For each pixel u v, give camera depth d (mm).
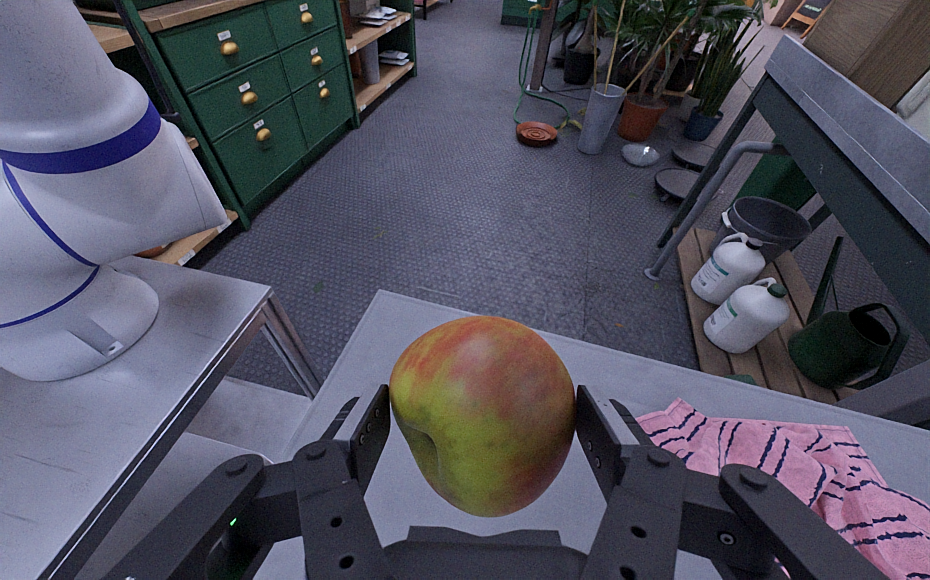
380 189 2077
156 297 607
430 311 488
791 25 5367
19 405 484
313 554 60
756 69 3904
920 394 515
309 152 2219
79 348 497
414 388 117
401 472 352
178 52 1273
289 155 1953
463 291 1571
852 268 1774
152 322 580
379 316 479
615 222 1952
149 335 565
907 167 664
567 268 1695
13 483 422
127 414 481
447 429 109
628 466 85
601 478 106
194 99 1369
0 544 384
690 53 2990
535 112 2905
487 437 105
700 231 1703
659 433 378
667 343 1428
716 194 2001
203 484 83
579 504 339
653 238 1872
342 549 60
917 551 299
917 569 298
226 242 1723
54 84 331
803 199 1611
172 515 74
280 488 87
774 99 1147
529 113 2887
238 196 1686
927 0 754
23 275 423
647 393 419
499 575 61
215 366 554
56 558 382
